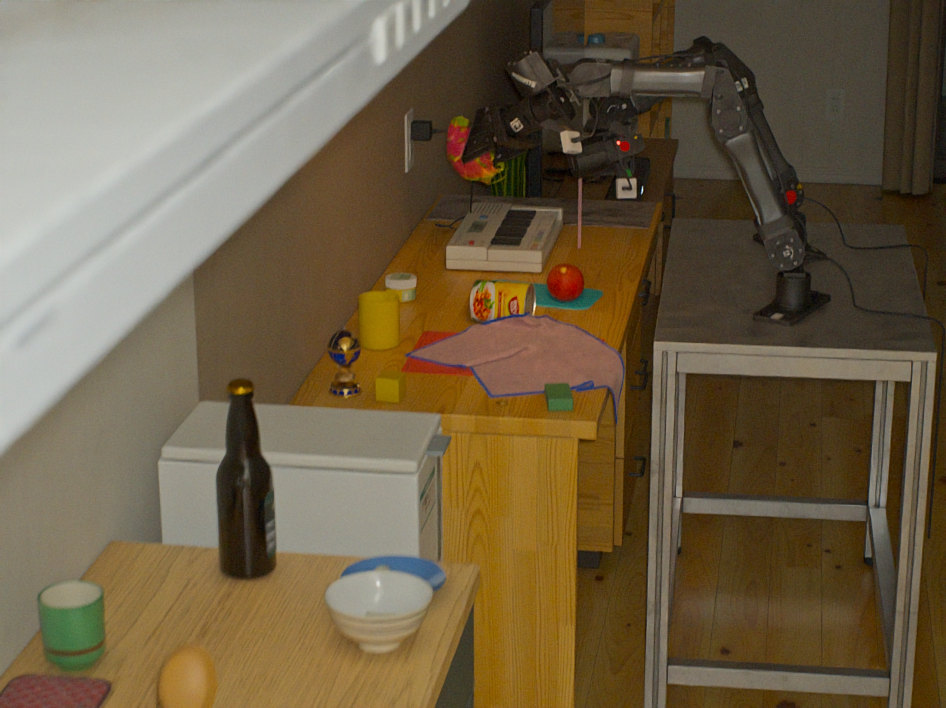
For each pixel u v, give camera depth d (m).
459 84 4.755
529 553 3.257
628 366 4.272
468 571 2.337
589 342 3.534
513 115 3.536
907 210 7.239
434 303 3.765
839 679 3.604
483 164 3.600
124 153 0.597
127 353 2.462
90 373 2.335
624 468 4.298
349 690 2.066
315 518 2.441
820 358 3.422
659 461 3.518
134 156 0.596
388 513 2.423
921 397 3.424
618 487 4.289
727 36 7.523
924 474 3.459
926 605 4.189
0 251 0.499
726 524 4.590
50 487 2.225
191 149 0.646
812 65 7.506
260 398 3.093
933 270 6.518
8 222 0.522
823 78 7.515
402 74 4.070
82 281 0.553
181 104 0.664
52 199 0.545
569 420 3.177
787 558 4.413
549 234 4.090
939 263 6.594
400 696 2.053
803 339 3.459
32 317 0.519
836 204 7.325
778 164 3.902
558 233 4.185
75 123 0.636
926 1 7.161
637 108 3.768
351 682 2.082
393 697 2.051
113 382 2.416
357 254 3.732
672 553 4.105
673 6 7.401
